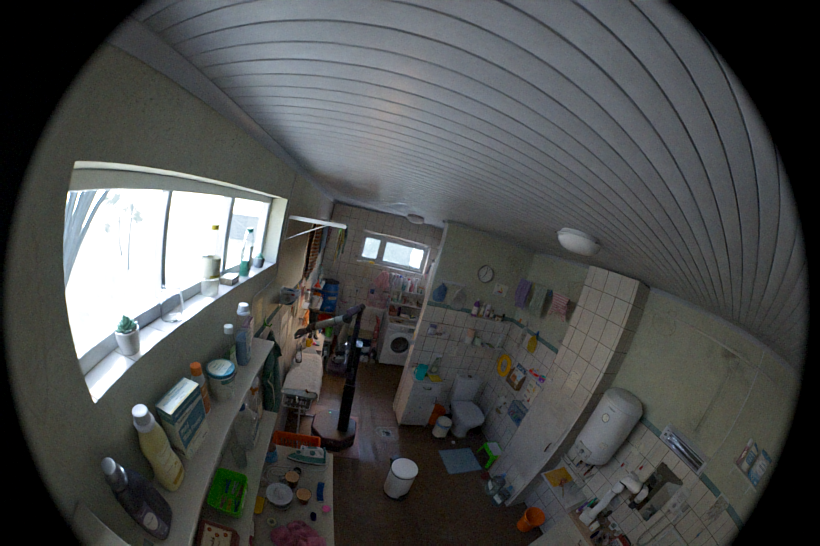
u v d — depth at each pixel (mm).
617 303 1614
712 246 294
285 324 2153
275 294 1626
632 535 775
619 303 1593
